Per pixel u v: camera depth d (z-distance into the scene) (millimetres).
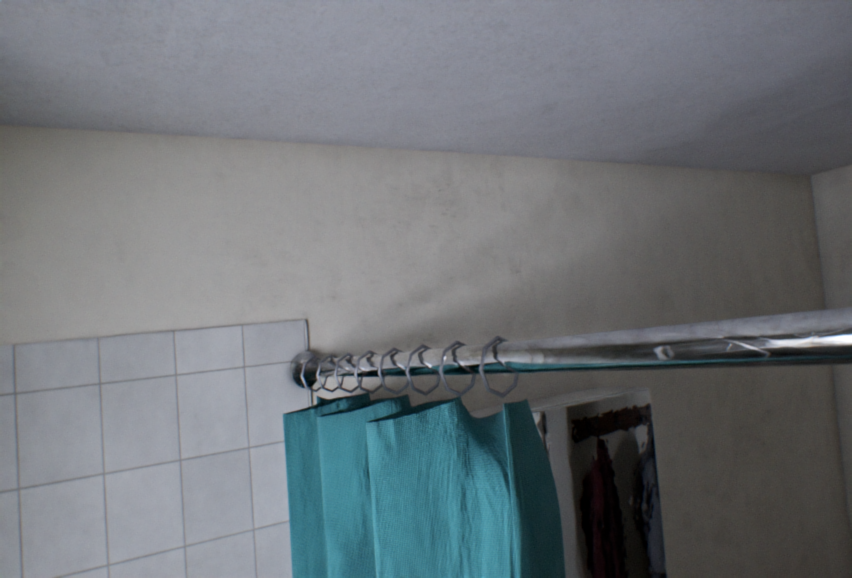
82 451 925
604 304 1490
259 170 1102
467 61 888
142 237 998
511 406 621
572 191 1471
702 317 1666
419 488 656
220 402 1030
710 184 1734
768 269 1836
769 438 1766
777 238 1873
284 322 1095
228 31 734
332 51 812
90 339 944
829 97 1230
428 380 1234
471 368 634
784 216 1902
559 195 1450
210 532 1004
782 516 1764
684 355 415
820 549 1843
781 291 1859
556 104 1099
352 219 1183
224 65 816
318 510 907
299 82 893
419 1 717
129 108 912
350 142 1175
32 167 930
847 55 1023
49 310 925
